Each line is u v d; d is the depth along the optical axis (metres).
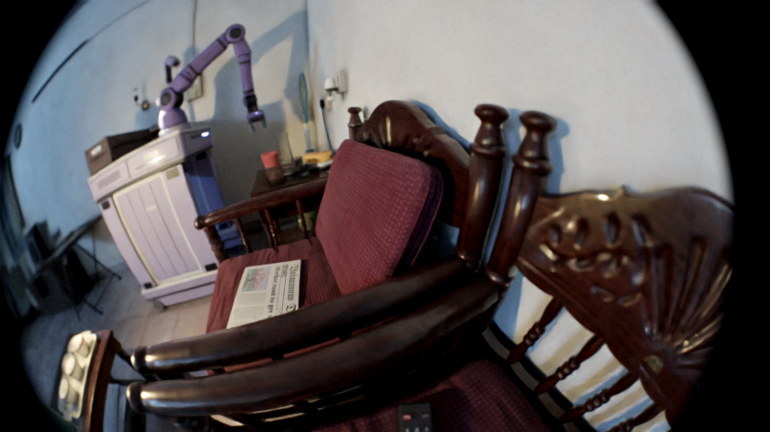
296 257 0.656
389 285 0.296
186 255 0.895
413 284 0.296
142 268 0.757
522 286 0.293
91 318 0.641
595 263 0.133
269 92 1.266
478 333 0.338
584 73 0.109
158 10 0.429
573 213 0.153
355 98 0.725
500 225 0.252
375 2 0.389
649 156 0.070
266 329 0.242
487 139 0.227
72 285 0.634
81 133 0.501
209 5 0.661
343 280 0.468
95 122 0.576
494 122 0.215
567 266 0.168
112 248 1.078
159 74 0.776
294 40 1.122
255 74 1.152
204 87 1.026
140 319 0.819
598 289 0.132
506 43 0.184
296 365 0.201
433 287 0.300
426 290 0.296
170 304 0.925
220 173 1.391
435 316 0.244
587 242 0.141
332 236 0.553
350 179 0.507
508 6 0.141
